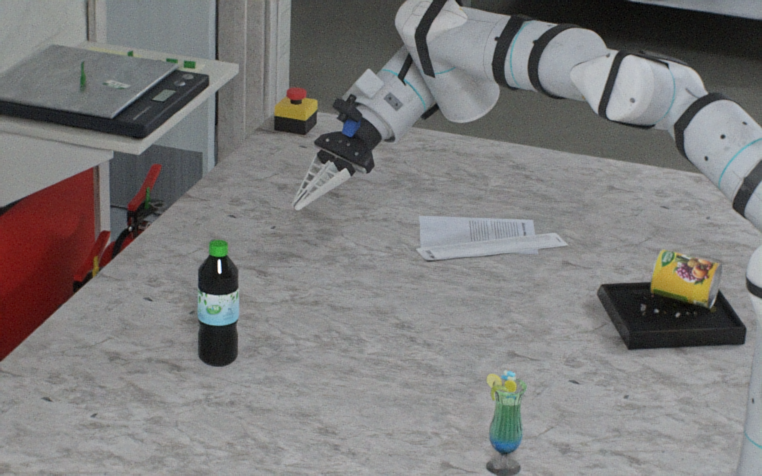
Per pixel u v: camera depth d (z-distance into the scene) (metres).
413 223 3.584
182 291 3.296
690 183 3.807
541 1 7.232
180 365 3.062
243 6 5.080
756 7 6.540
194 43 5.122
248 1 5.084
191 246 3.458
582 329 3.228
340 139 3.130
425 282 3.364
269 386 3.013
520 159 3.882
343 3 7.116
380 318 3.235
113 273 3.348
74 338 3.129
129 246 3.448
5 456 2.794
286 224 3.558
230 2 5.102
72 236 4.161
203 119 5.203
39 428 2.870
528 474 2.809
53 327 3.160
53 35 3.952
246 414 2.933
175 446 2.841
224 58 5.172
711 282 3.203
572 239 3.548
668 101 2.790
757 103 6.352
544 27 2.887
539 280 3.389
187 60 3.992
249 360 3.086
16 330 3.979
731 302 3.340
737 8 6.520
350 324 3.212
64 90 3.683
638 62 2.746
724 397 3.036
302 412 2.945
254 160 3.824
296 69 6.464
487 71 2.942
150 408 2.937
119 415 2.914
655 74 2.763
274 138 3.931
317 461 2.819
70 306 3.229
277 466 2.802
